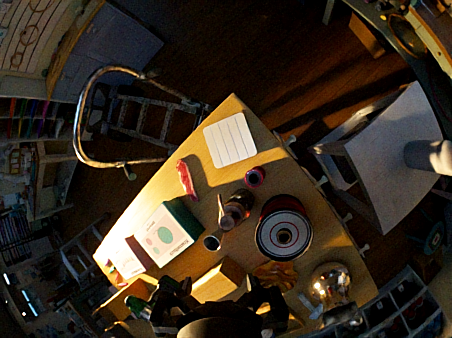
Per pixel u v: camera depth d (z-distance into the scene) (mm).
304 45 1031
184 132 1396
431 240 589
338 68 979
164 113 1436
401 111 359
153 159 895
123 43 1064
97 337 1145
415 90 318
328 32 945
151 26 1400
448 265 442
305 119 1114
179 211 518
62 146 1752
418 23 226
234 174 502
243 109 474
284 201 404
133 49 1193
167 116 1123
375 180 421
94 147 1801
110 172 1733
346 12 839
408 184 374
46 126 1205
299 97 1106
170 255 504
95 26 739
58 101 1027
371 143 416
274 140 459
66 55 731
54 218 2360
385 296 879
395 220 400
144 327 517
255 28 1119
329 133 974
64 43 752
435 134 303
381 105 604
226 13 1165
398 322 509
